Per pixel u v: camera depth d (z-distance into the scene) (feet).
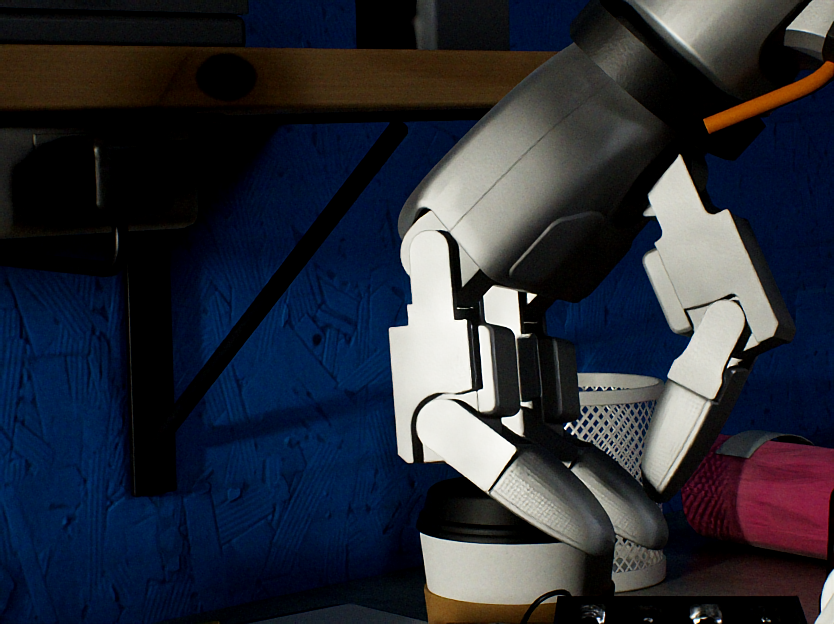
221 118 2.301
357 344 3.597
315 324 3.531
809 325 4.462
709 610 1.937
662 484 1.908
